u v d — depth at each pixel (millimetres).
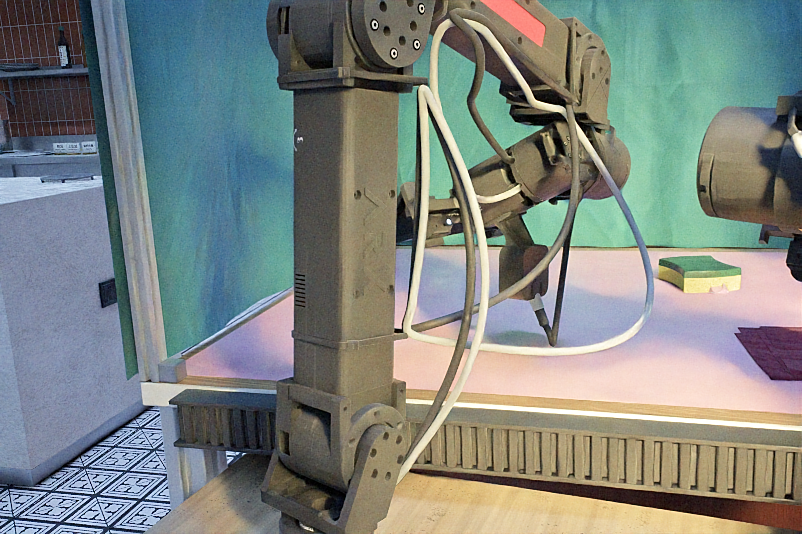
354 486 467
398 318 889
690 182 1185
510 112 670
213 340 841
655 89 1185
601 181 669
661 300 913
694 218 1195
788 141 387
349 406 468
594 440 582
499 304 928
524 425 595
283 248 1049
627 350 744
